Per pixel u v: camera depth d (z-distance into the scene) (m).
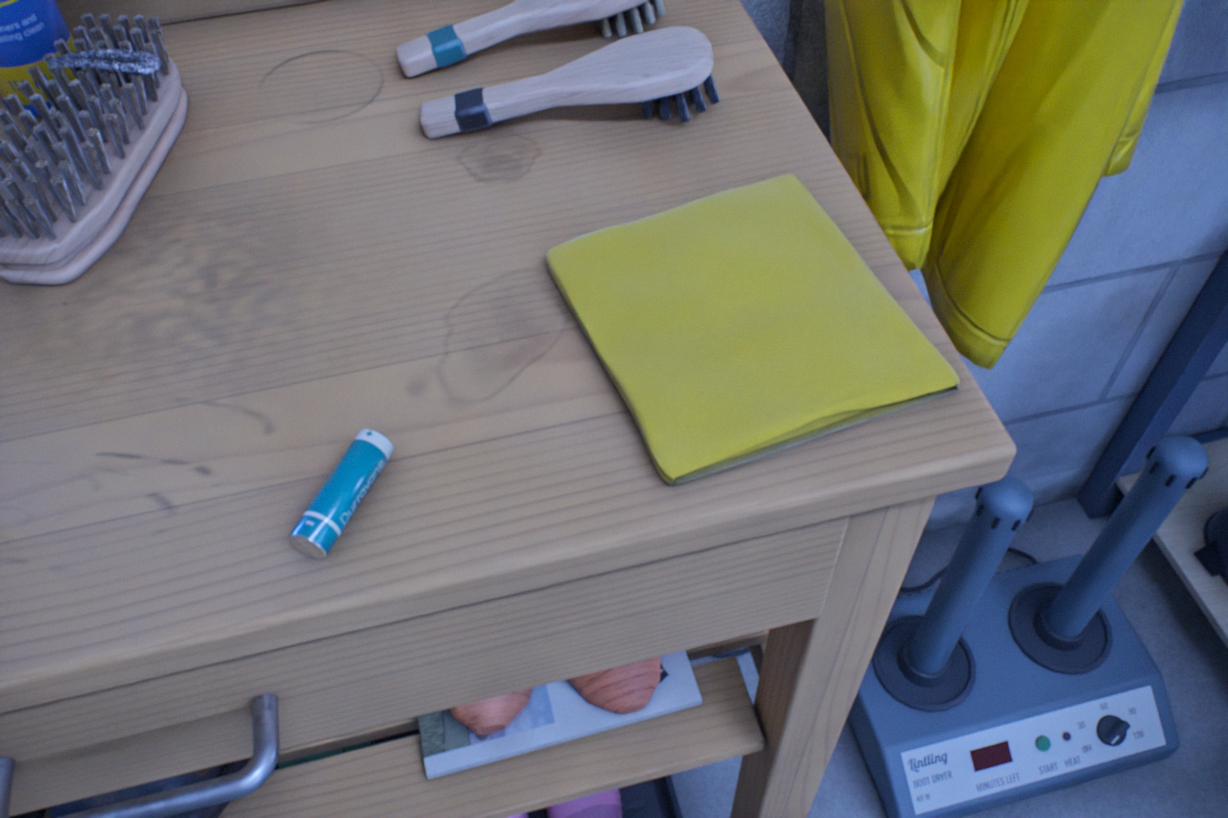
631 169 0.482
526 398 0.396
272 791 0.648
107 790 0.427
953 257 0.667
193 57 0.550
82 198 0.437
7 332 0.424
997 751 1.095
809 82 0.731
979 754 1.092
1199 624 1.255
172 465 0.379
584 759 0.656
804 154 0.486
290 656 0.379
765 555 0.411
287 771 0.656
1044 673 1.131
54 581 0.349
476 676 0.431
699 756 0.656
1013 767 1.096
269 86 0.531
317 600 0.343
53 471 0.379
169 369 0.409
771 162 0.483
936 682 1.118
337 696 0.413
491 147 0.495
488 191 0.474
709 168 0.481
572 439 0.383
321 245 0.453
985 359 0.683
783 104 0.512
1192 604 1.272
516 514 0.362
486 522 0.361
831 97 0.612
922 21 0.514
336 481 0.355
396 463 0.378
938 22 0.512
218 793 0.373
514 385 0.400
